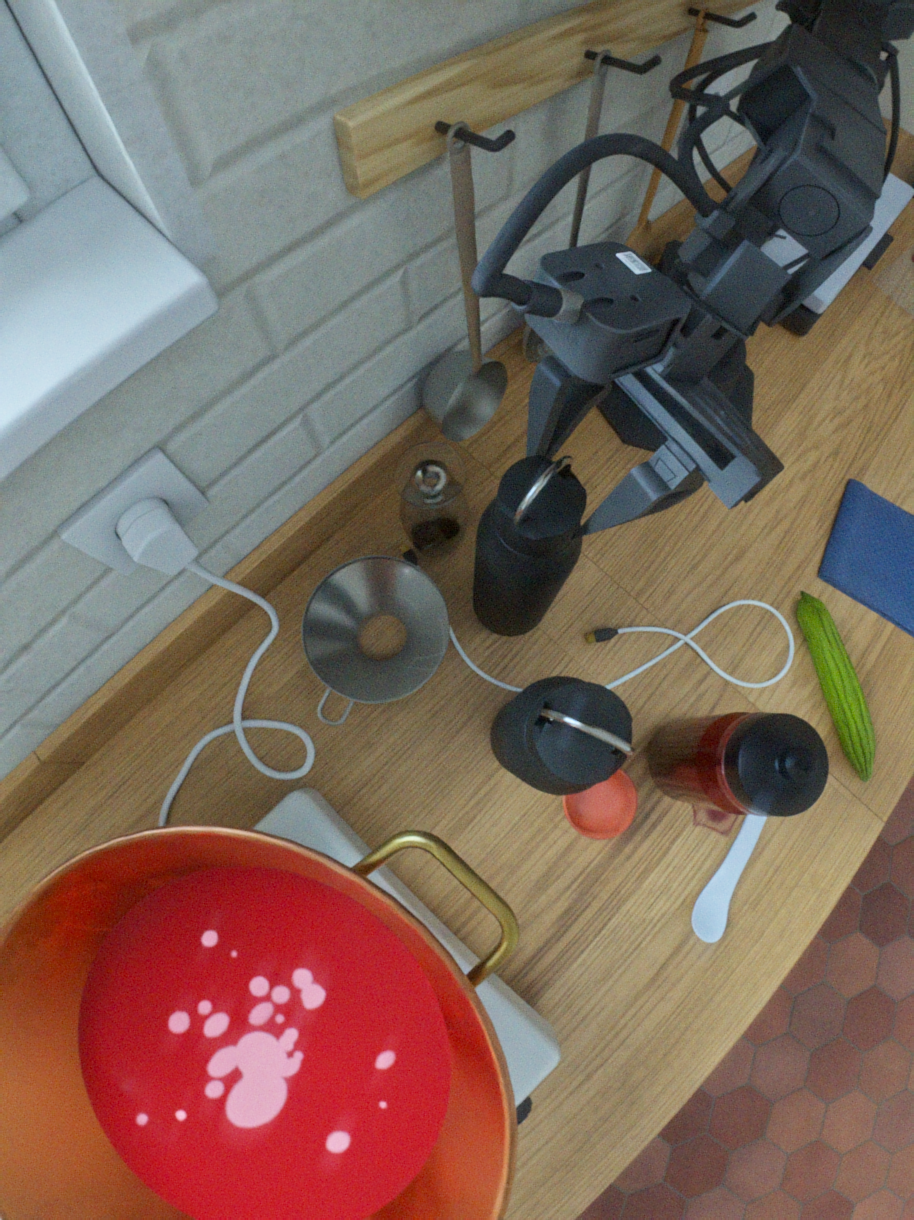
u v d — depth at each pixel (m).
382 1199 0.258
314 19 0.219
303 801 0.422
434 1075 0.295
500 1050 0.248
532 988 0.415
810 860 0.455
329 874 0.303
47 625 0.349
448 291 0.463
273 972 0.320
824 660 0.505
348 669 0.490
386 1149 0.273
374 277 0.381
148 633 0.456
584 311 0.186
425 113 0.286
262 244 0.291
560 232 0.533
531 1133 0.362
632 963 0.423
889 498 0.610
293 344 0.366
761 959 0.421
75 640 0.383
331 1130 0.277
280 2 0.202
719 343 0.258
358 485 0.545
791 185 0.213
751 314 0.249
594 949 0.429
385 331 0.436
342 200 0.311
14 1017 0.257
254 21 0.201
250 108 0.230
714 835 0.468
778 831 0.468
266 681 0.520
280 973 0.320
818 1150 0.904
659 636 0.544
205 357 0.315
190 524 0.408
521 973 0.420
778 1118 0.946
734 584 0.566
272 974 0.319
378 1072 0.295
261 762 0.486
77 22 0.154
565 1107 0.372
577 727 0.245
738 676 0.528
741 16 0.480
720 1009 0.404
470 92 0.298
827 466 0.626
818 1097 0.962
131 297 0.229
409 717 0.510
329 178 0.293
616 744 0.242
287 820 0.413
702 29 0.390
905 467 0.628
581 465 0.619
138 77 0.184
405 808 0.477
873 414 0.658
